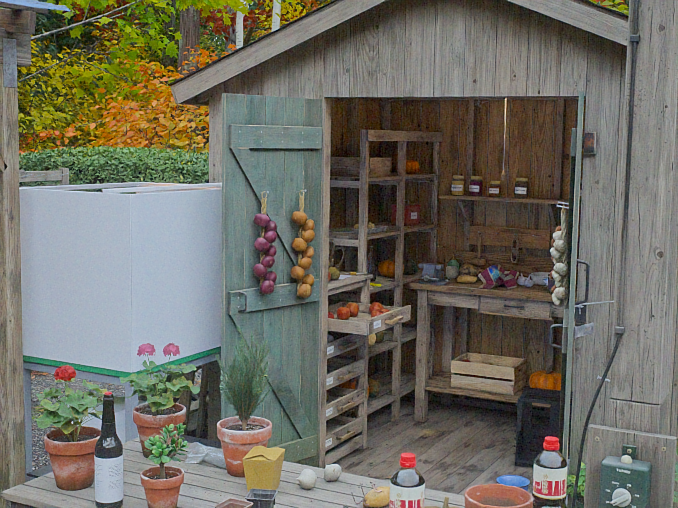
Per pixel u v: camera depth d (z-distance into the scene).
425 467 5.296
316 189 4.654
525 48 4.206
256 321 4.436
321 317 4.808
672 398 4.062
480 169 6.421
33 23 3.870
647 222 1.689
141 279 4.059
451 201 6.535
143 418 2.867
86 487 2.659
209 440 4.946
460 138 6.464
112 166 8.365
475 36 4.303
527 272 6.261
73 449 2.598
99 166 8.457
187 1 15.026
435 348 6.688
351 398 5.401
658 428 1.714
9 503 2.619
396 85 4.497
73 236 4.132
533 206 6.281
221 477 2.766
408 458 2.133
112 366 4.097
